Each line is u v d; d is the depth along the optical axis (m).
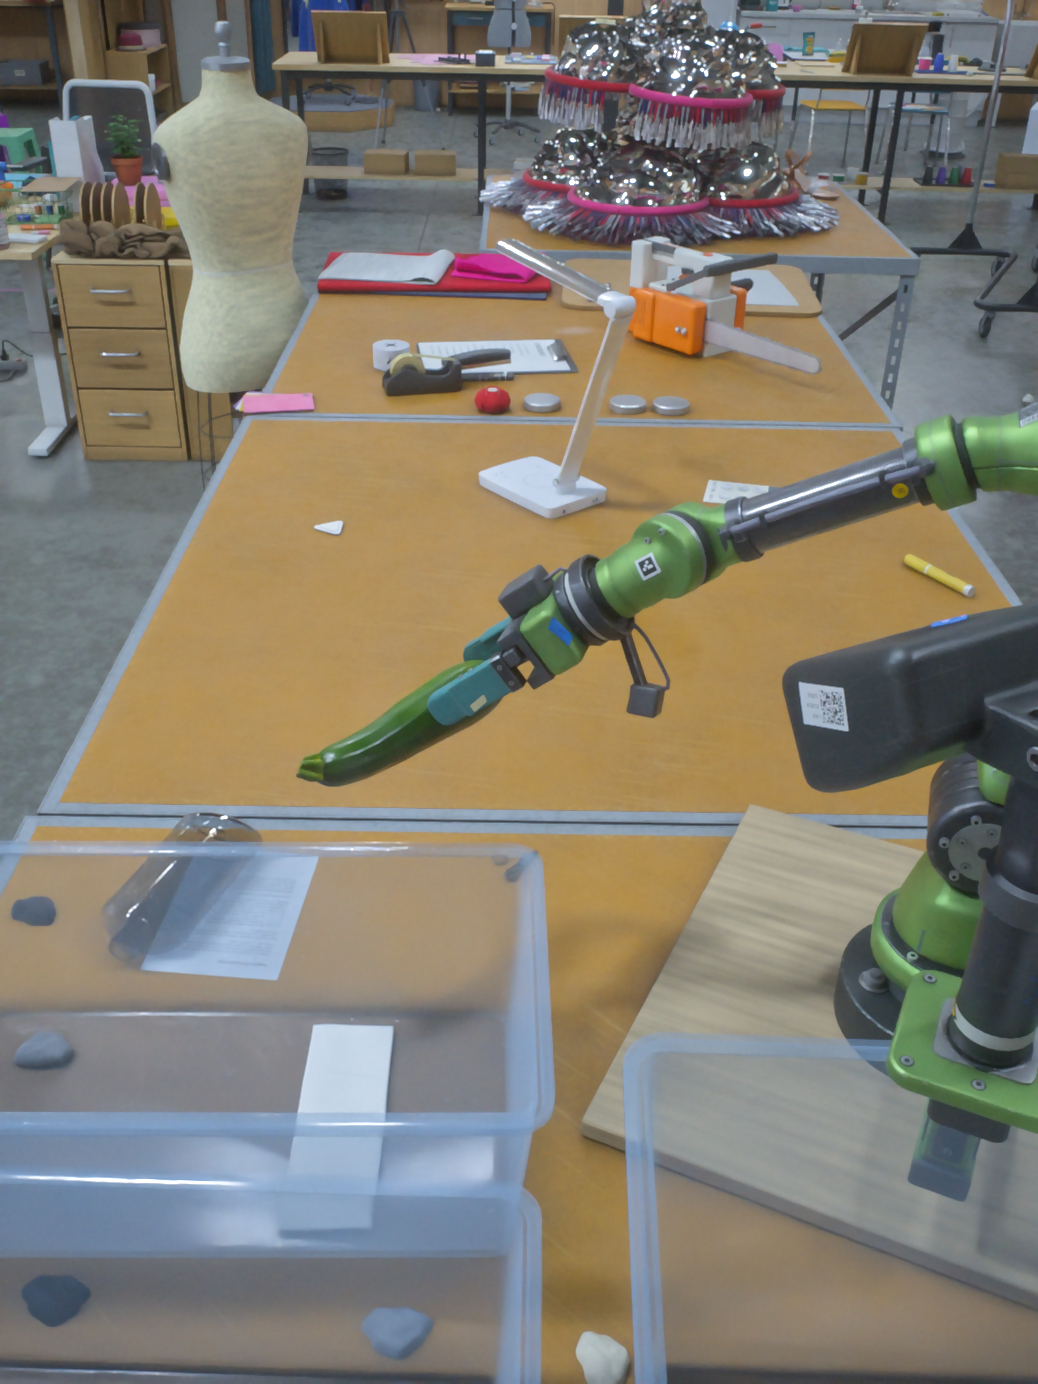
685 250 2.740
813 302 3.098
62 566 3.874
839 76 7.718
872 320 6.304
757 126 11.626
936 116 10.349
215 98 2.835
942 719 0.403
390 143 10.464
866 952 1.113
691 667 1.645
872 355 5.817
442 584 1.829
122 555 3.945
